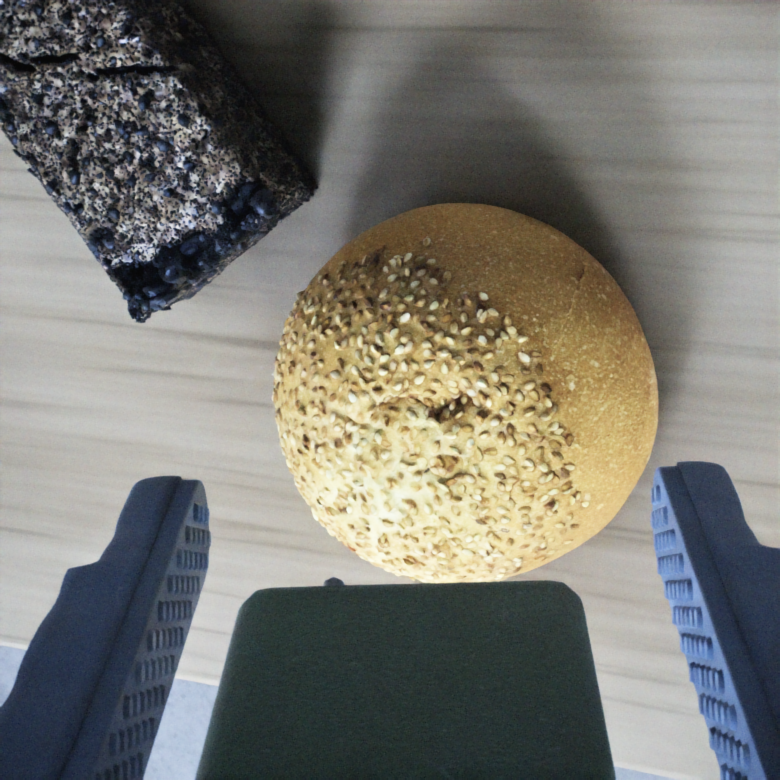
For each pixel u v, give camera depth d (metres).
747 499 0.308
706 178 0.295
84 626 0.213
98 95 0.317
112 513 0.370
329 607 0.146
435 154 0.315
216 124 0.310
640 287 0.305
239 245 0.321
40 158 0.326
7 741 0.188
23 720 0.192
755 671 0.198
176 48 0.315
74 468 0.371
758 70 0.286
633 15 0.293
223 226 0.313
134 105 0.314
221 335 0.346
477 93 0.308
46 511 0.377
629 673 0.328
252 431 0.349
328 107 0.321
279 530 0.353
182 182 0.315
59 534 0.378
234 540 0.358
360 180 0.323
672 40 0.291
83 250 0.354
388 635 0.140
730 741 0.196
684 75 0.292
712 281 0.299
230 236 0.314
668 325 0.305
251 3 0.322
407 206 0.320
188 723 1.549
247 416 0.348
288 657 0.137
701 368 0.305
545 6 0.298
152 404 0.358
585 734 0.125
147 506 0.251
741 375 0.302
